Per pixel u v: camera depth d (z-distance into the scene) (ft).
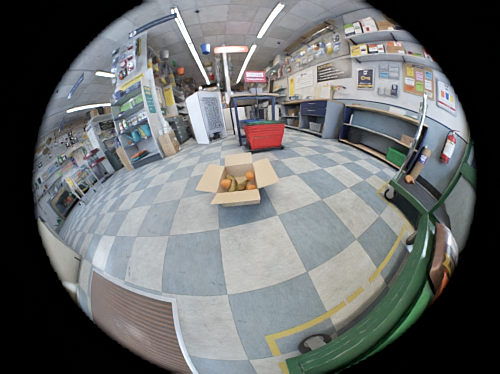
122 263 0.601
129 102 2.640
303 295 0.604
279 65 7.252
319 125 5.885
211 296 0.640
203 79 11.712
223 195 1.470
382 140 2.927
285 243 1.187
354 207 1.444
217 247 1.189
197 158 4.043
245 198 1.311
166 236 1.260
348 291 0.466
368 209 1.322
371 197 1.527
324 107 4.446
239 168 2.403
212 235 1.343
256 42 4.242
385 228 0.901
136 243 1.019
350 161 2.962
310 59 3.851
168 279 0.707
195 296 0.606
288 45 4.407
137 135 3.859
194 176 2.799
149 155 4.809
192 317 0.361
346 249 0.918
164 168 3.664
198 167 3.278
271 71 9.083
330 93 4.566
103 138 3.725
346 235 1.082
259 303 0.593
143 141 4.837
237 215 1.639
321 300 0.497
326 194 1.828
